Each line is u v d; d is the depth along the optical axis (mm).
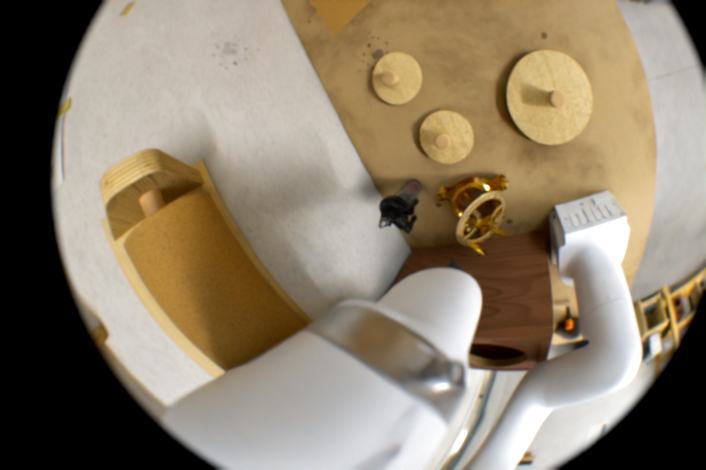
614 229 146
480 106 256
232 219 183
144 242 53
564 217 217
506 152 264
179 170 104
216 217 109
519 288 209
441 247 395
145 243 53
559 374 86
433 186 352
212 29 191
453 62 246
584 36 129
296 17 322
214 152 194
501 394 943
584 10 108
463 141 279
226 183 201
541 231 273
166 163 83
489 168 288
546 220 267
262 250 217
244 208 213
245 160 229
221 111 208
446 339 54
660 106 277
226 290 87
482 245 334
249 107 245
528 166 254
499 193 248
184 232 77
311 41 335
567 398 53
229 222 179
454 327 60
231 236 119
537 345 140
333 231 314
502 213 271
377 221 402
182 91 159
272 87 283
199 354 90
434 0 210
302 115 323
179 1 119
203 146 183
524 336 144
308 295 244
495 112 249
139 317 56
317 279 264
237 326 81
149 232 56
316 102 356
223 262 95
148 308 67
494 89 235
